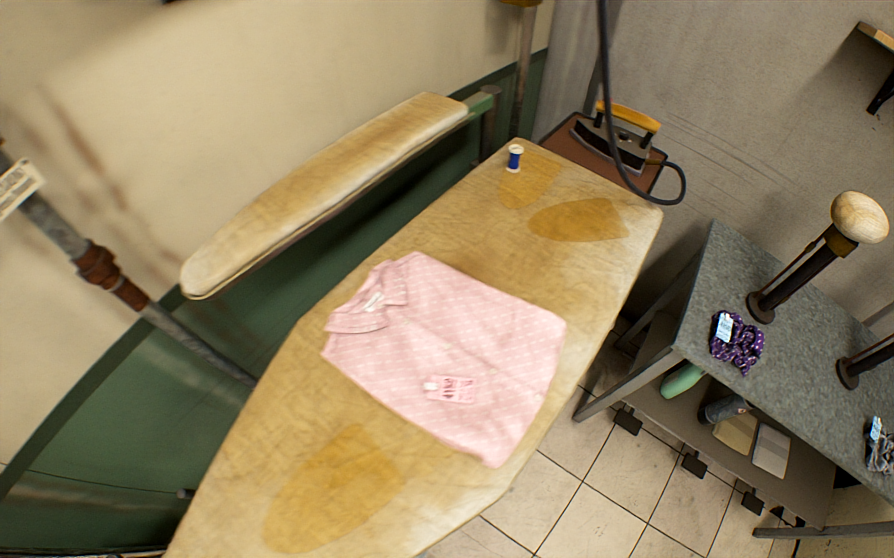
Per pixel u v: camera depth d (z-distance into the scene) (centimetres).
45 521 29.6
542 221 62.9
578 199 66.9
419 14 51.1
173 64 27.3
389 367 45.2
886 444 41.3
